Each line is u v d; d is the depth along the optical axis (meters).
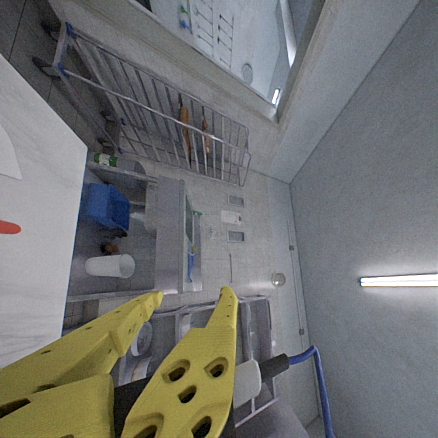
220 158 1.976
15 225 0.168
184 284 1.103
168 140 1.728
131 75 1.208
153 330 1.335
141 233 1.422
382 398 1.310
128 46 1.065
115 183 1.271
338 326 1.767
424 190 1.009
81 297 0.813
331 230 1.830
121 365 0.920
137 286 1.332
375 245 1.330
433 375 0.993
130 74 1.202
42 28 0.912
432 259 0.981
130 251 1.352
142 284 1.354
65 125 0.246
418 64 1.020
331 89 1.433
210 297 1.653
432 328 0.991
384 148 1.237
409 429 1.128
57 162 0.232
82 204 0.937
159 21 1.111
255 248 2.109
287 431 1.265
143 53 1.103
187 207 1.489
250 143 1.903
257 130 1.749
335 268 1.786
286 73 2.294
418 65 1.020
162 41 1.101
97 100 1.333
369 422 1.431
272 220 2.392
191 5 2.451
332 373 1.883
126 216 1.247
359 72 1.331
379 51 1.216
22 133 0.190
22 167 0.189
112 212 1.198
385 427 1.293
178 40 1.179
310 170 2.194
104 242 1.103
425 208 1.007
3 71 0.174
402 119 1.115
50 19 0.931
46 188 0.215
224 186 2.023
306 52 1.176
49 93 0.940
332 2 0.975
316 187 2.076
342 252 1.680
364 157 1.404
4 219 0.172
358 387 1.534
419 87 1.018
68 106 1.062
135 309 0.061
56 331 0.223
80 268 0.910
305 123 1.725
